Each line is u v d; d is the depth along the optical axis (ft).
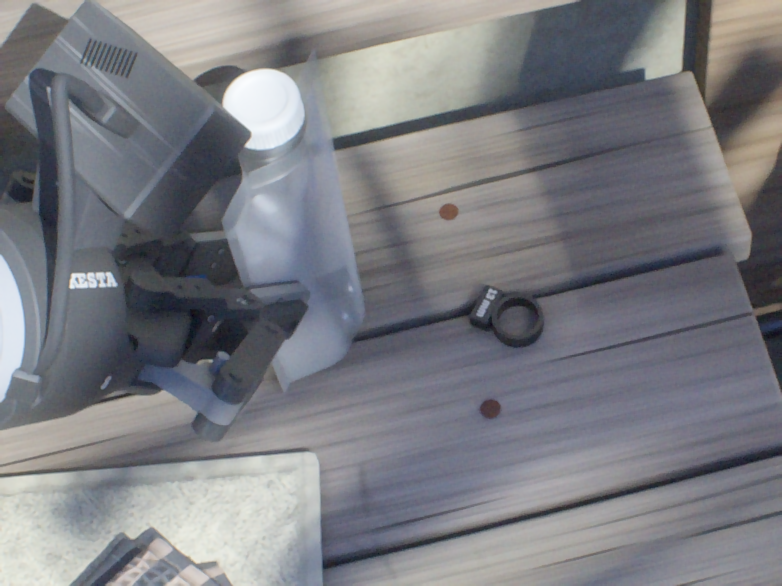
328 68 2.829
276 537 2.512
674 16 2.934
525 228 2.753
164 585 2.419
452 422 2.610
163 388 2.115
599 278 2.729
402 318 2.692
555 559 2.509
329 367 2.656
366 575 2.506
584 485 2.559
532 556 2.512
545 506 2.557
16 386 1.927
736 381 2.626
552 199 2.775
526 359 2.653
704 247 2.733
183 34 2.409
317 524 2.520
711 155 2.804
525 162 2.808
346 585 2.500
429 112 2.995
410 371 2.649
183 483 2.554
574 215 2.761
